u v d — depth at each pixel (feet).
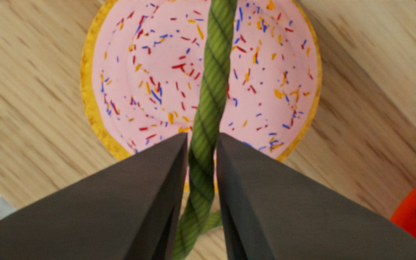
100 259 0.267
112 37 0.539
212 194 0.461
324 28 0.680
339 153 0.716
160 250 0.403
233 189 0.393
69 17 0.674
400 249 0.277
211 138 0.437
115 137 0.597
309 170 0.720
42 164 0.716
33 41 0.680
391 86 0.696
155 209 0.345
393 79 0.694
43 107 0.699
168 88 0.509
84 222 0.302
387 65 0.690
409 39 0.683
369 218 0.312
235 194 0.385
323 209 0.324
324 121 0.706
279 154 0.599
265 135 0.531
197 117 0.437
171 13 0.501
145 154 0.411
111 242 0.284
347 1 0.672
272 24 0.516
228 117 0.528
